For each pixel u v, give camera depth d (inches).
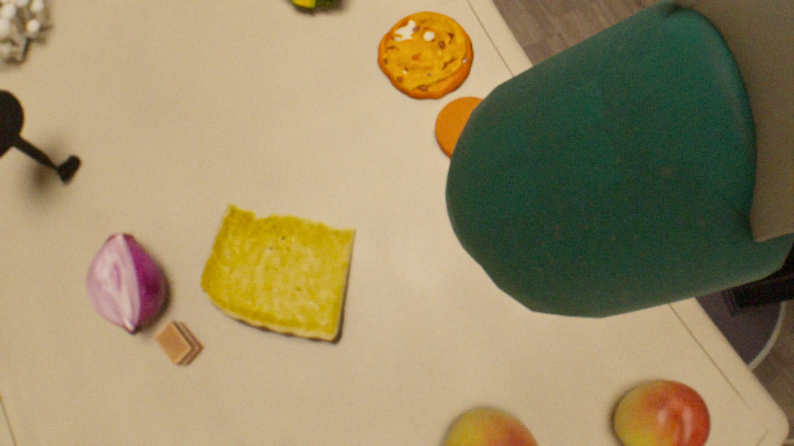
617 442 13.85
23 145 7.24
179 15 14.65
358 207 14.80
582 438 13.52
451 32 19.47
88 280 7.32
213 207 12.25
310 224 13.62
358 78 17.27
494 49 20.83
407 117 17.38
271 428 9.46
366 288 13.48
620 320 16.59
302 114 15.51
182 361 8.67
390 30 18.52
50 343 6.46
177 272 10.48
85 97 10.96
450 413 12.37
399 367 12.53
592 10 62.10
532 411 13.47
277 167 14.11
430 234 15.46
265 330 10.63
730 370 17.09
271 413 9.75
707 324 18.03
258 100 14.92
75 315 7.50
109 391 7.01
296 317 11.08
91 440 5.76
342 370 11.65
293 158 14.55
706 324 18.01
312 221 13.76
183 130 12.86
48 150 9.23
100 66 11.81
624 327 16.49
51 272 7.57
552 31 57.66
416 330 13.46
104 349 7.62
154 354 8.62
